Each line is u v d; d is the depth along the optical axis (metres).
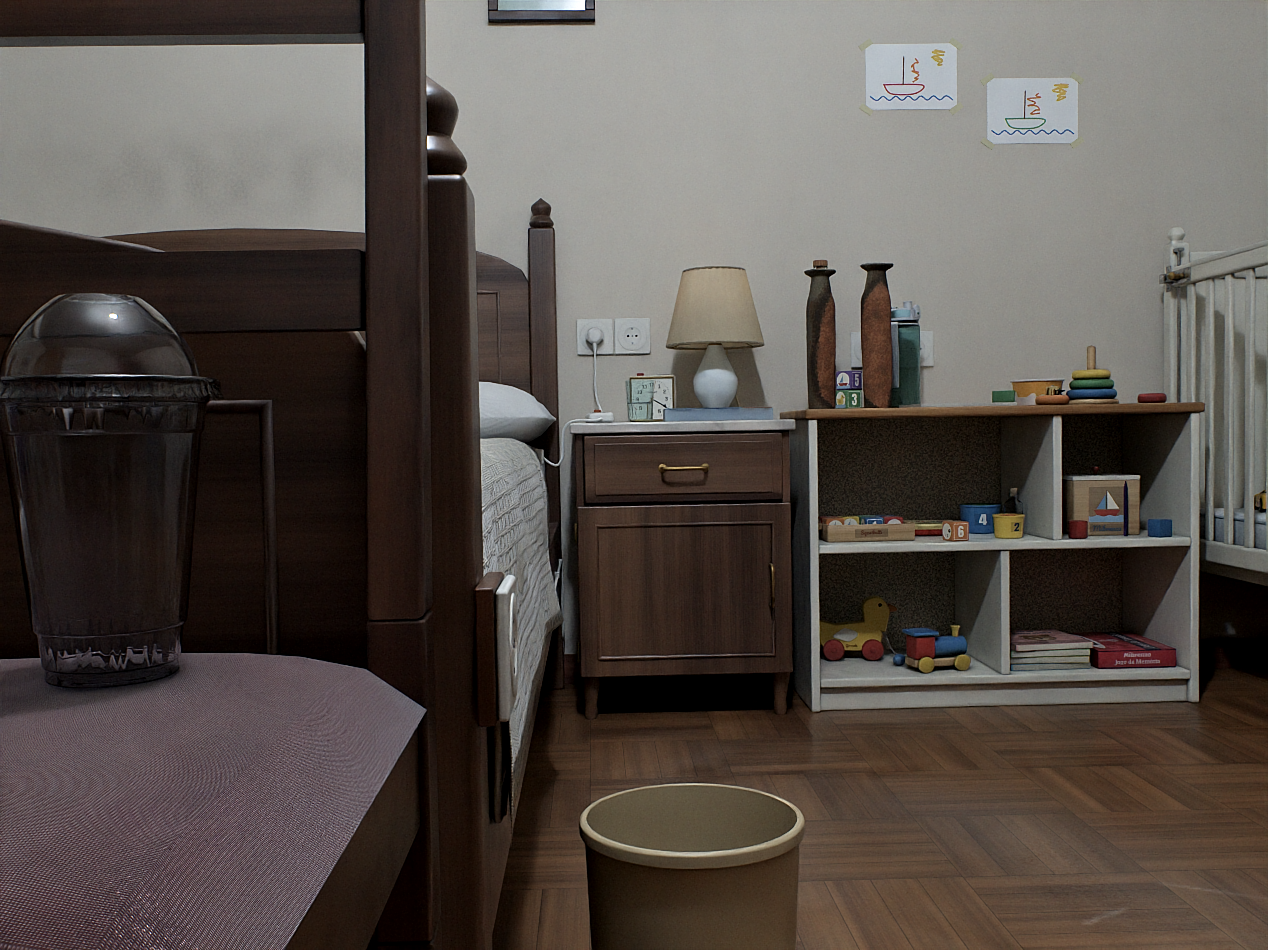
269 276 0.675
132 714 0.460
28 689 0.521
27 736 0.427
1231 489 2.496
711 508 2.395
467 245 0.742
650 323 2.760
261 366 0.754
